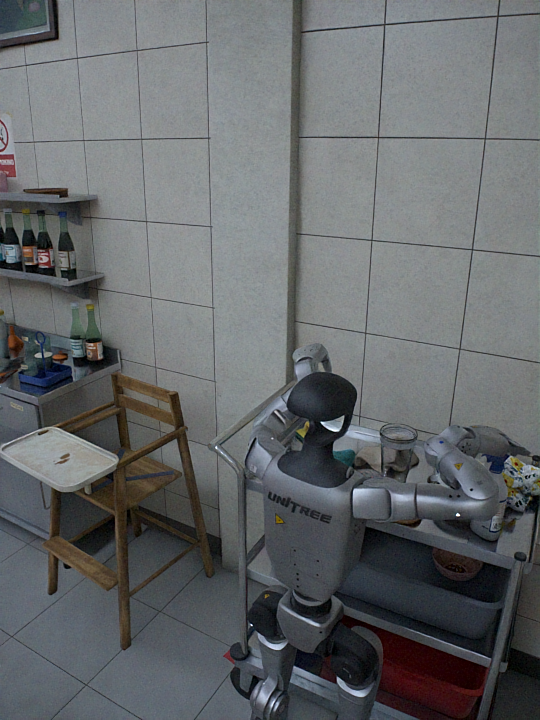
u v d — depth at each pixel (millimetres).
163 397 2109
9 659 1972
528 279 1543
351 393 1073
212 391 2252
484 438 1152
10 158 2435
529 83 1397
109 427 2471
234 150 1811
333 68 1633
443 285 1667
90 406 2346
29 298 2658
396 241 1698
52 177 2342
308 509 1086
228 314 2022
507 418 1690
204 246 2059
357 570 1529
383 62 1559
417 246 1671
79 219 2323
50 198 2095
